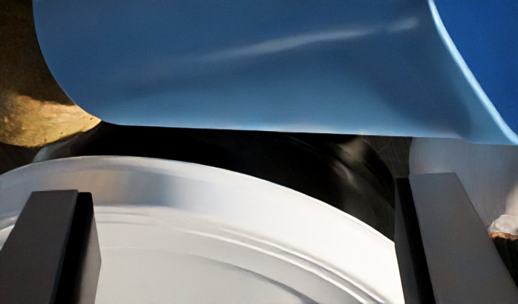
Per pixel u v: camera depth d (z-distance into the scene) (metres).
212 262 0.299
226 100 0.232
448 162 0.269
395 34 0.193
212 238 0.285
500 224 0.269
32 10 0.264
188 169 0.282
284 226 0.281
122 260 0.308
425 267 0.154
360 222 0.290
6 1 0.265
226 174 0.282
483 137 0.214
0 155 0.382
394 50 0.198
